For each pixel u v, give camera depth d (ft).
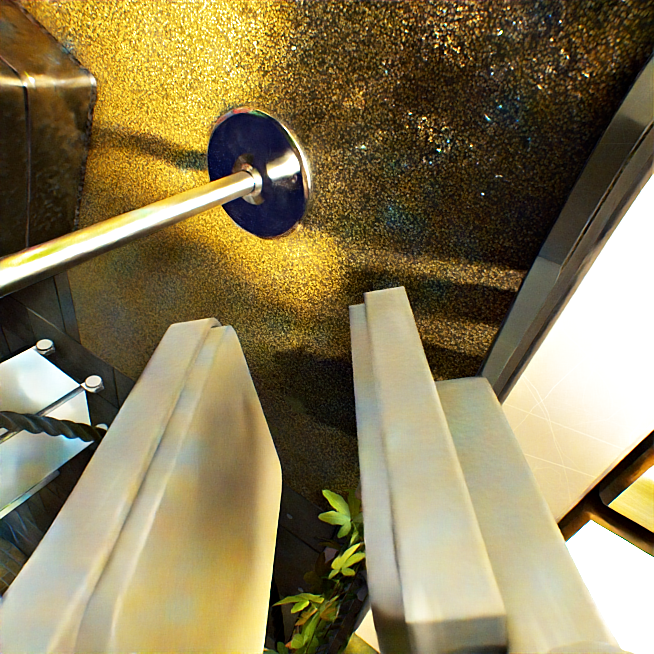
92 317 6.341
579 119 2.474
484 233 3.027
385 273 3.564
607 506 0.648
